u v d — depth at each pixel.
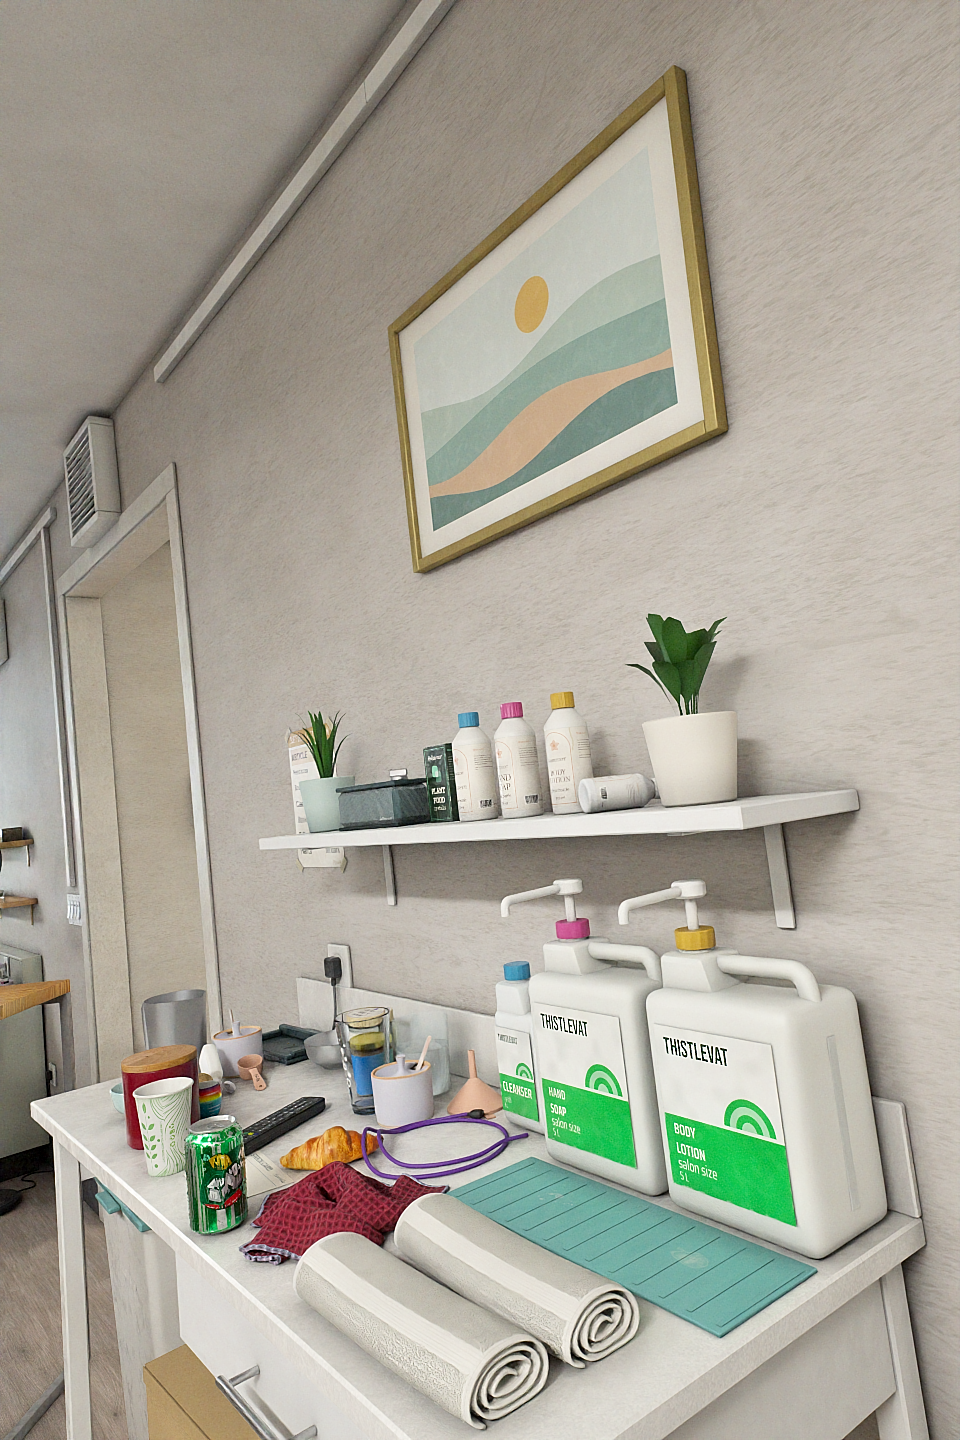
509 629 1.440
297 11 1.592
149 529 2.859
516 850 1.448
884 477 0.953
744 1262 0.890
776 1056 0.899
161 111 1.775
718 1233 0.948
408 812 1.488
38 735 3.992
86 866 3.463
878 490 0.958
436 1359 0.739
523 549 1.406
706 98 1.113
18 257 2.164
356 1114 1.440
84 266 2.219
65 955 3.754
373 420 1.735
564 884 1.205
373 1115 1.426
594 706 1.298
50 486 3.547
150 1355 1.916
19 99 1.719
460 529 1.511
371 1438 0.747
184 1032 1.755
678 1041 0.993
